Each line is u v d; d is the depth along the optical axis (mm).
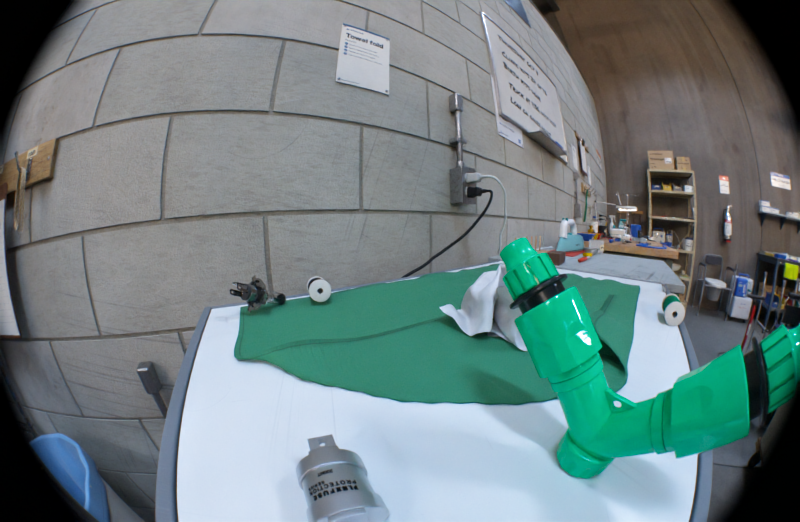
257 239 387
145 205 248
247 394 128
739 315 763
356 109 464
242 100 323
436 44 571
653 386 95
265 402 124
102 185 178
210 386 126
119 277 222
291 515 52
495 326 232
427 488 73
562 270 533
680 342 127
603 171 2580
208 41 238
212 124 300
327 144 441
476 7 680
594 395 68
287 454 87
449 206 661
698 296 1575
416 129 565
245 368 159
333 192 464
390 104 512
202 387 122
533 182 984
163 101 225
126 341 227
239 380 142
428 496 69
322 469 62
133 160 216
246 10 256
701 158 1302
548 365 82
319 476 58
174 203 284
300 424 111
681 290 296
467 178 615
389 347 208
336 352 191
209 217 332
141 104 195
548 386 133
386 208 542
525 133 917
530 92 944
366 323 267
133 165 218
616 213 2690
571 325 79
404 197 568
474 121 698
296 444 95
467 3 643
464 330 232
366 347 206
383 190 532
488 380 153
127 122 188
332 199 465
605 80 2247
